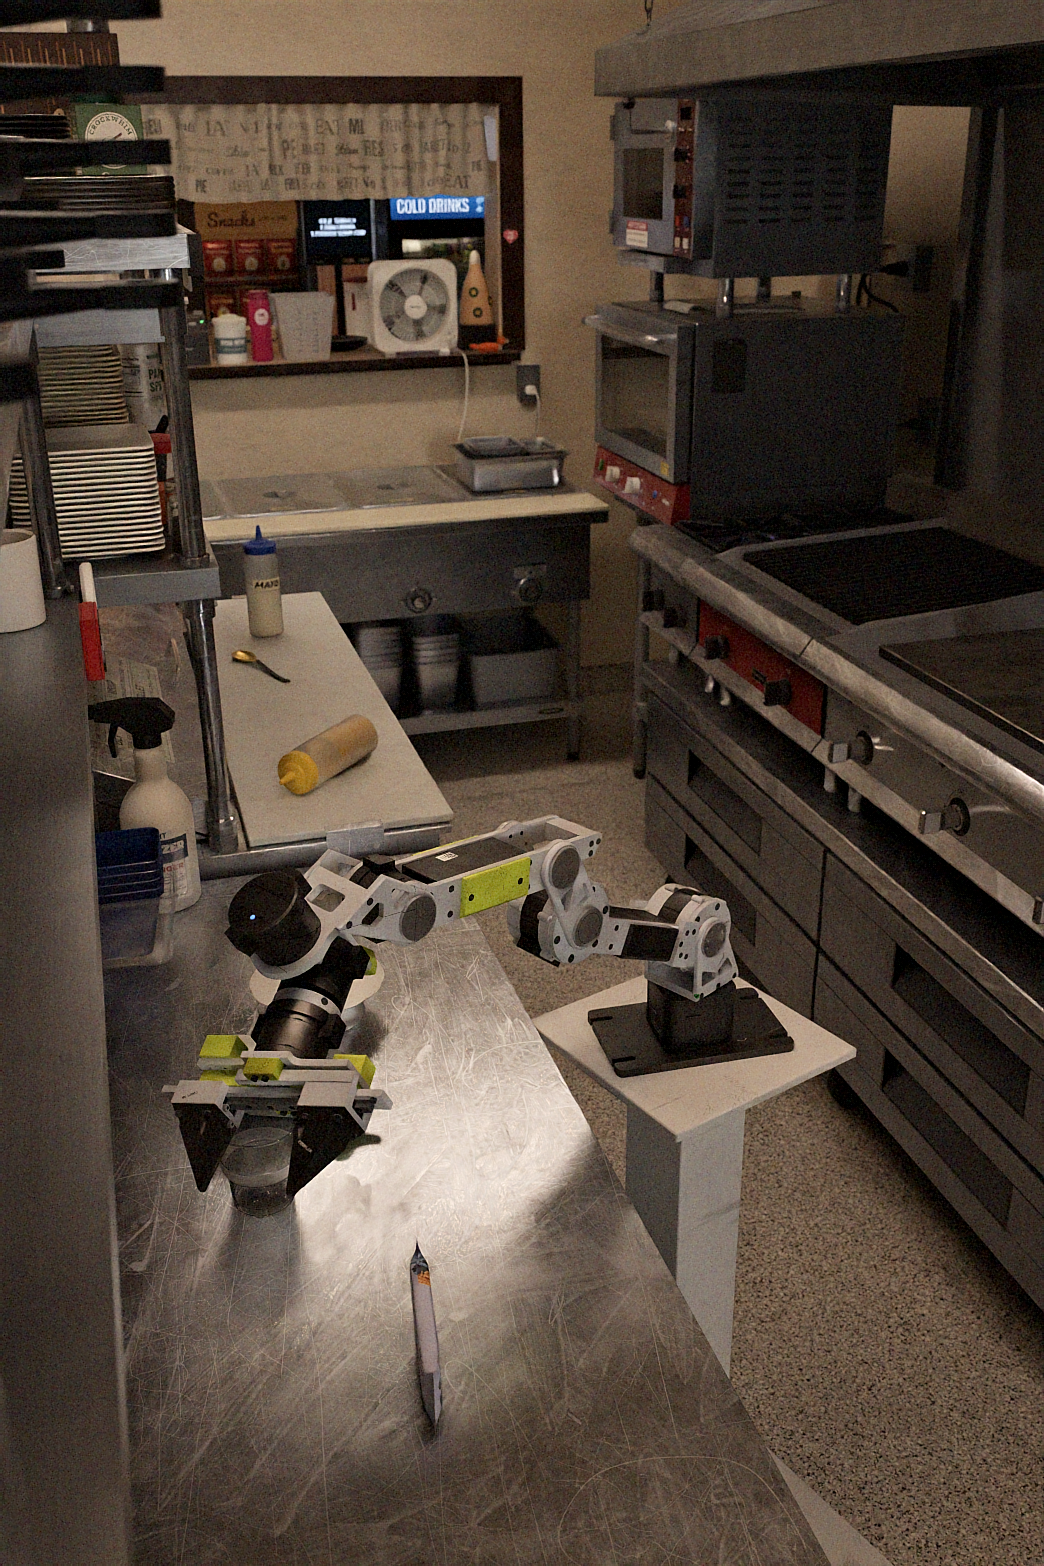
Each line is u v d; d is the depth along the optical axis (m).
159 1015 1.647
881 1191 2.713
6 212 0.600
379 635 4.344
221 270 6.542
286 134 4.260
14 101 0.584
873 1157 2.805
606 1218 1.325
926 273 3.805
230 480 4.504
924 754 2.376
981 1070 2.273
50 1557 0.532
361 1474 1.071
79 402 2.110
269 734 2.334
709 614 3.165
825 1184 2.733
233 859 1.969
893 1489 2.110
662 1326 1.202
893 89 3.332
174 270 1.679
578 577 4.381
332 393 4.561
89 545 1.825
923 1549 2.019
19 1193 0.720
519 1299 1.232
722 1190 1.739
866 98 3.301
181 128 4.164
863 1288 2.482
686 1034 1.632
